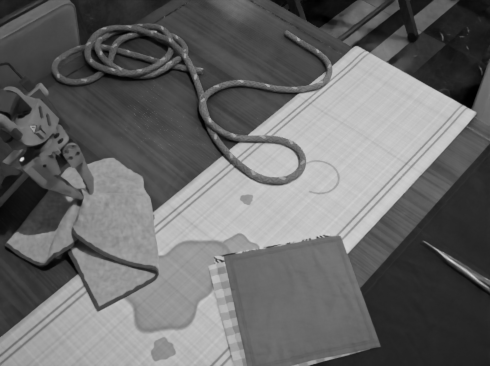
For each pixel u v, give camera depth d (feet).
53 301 2.715
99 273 2.795
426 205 3.087
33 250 2.859
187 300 2.734
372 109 3.489
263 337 2.618
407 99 3.541
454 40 7.700
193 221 2.993
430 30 7.811
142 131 3.351
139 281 2.778
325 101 3.518
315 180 3.166
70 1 3.921
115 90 3.541
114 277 2.787
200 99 3.417
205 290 2.767
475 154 3.302
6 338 2.605
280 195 3.102
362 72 3.672
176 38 3.787
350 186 3.147
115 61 3.693
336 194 3.114
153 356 2.573
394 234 2.976
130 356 2.571
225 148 3.238
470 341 2.643
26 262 2.837
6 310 2.689
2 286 2.760
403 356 2.591
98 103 3.474
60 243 2.775
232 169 3.196
